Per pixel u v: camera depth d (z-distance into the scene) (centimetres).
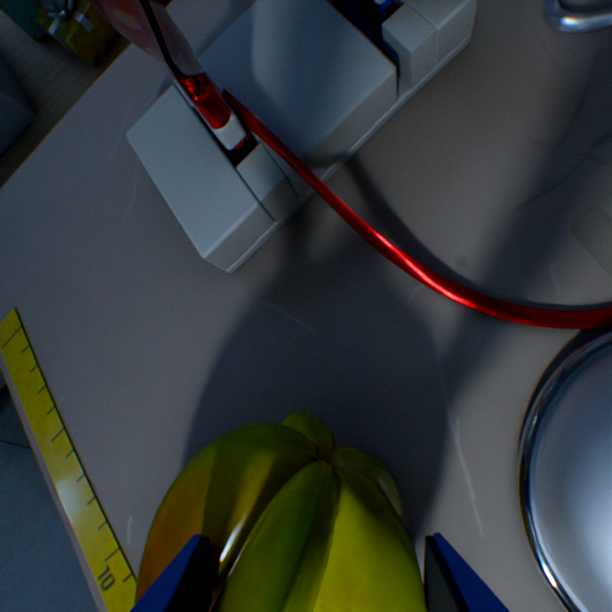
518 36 14.7
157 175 14.6
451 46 14.3
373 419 13.8
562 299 13.0
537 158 13.9
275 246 15.7
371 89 13.2
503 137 14.3
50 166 19.3
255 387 15.0
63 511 16.1
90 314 17.2
